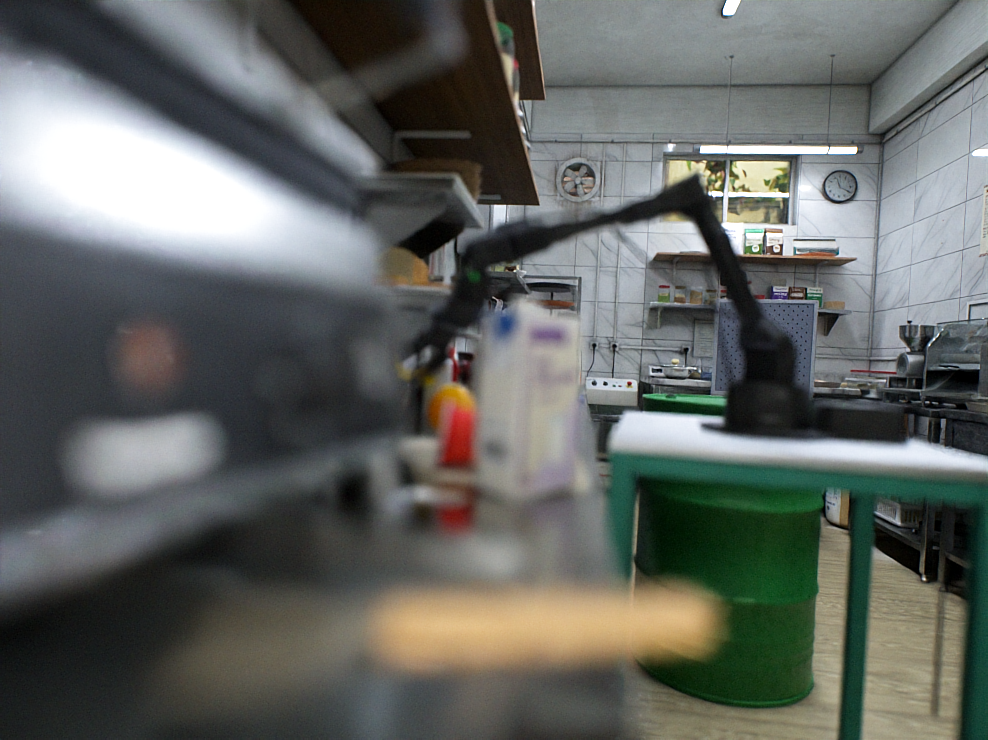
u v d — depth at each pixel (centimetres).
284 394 27.4
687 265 508.7
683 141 505.7
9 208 15.8
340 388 28.2
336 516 50.0
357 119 142.3
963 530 322.3
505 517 52.4
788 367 95.0
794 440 89.0
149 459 19.6
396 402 40.1
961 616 256.4
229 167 27.9
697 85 505.9
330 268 32.1
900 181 458.3
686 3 392.5
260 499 24.7
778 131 498.4
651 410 201.6
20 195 15.8
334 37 119.4
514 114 152.8
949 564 283.5
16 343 15.6
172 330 21.0
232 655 20.9
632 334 515.0
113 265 18.8
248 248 25.2
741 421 96.1
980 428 258.6
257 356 25.6
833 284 494.3
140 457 19.2
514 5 177.7
